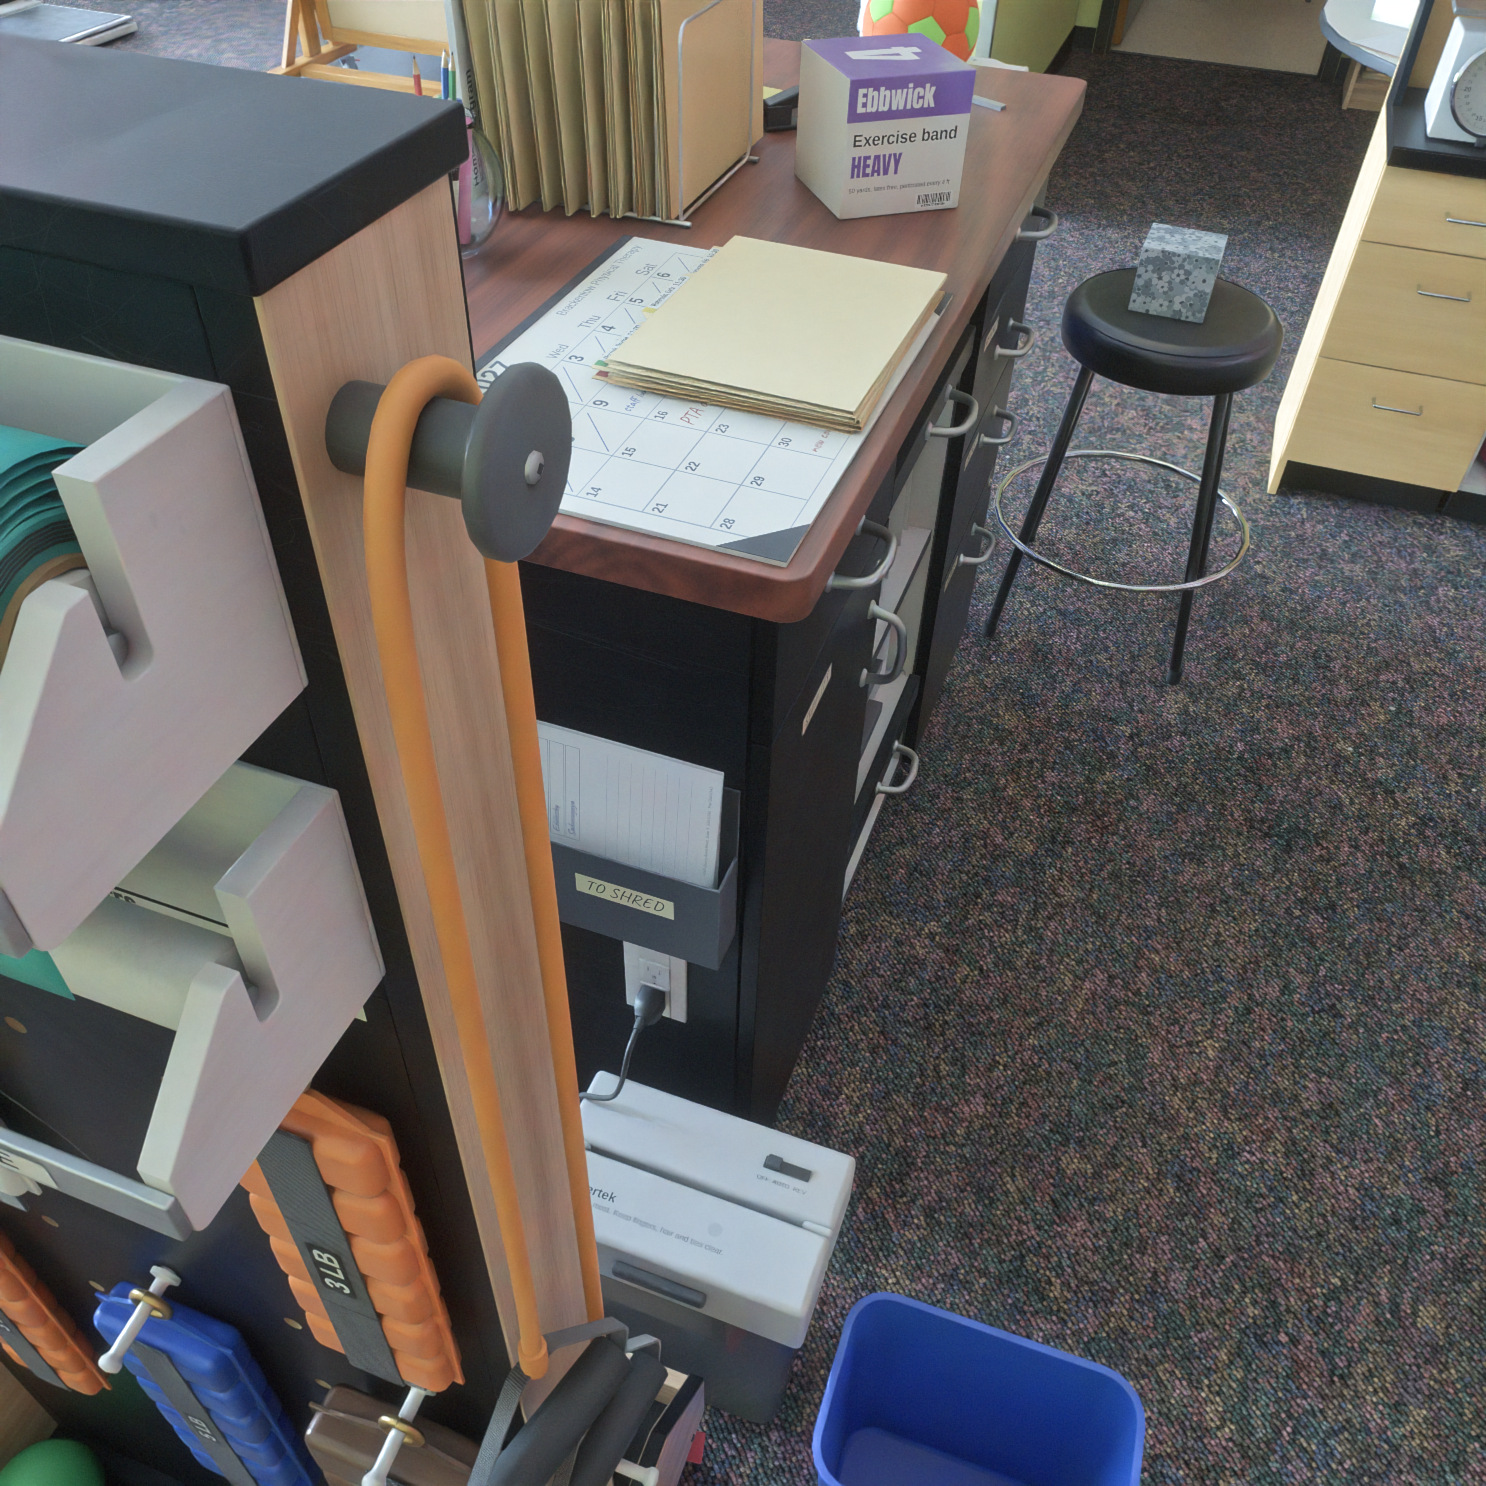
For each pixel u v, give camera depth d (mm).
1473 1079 1875
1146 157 4719
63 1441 1284
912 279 1247
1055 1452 1396
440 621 421
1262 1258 1670
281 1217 615
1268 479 3086
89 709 301
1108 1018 1938
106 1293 940
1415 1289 1644
